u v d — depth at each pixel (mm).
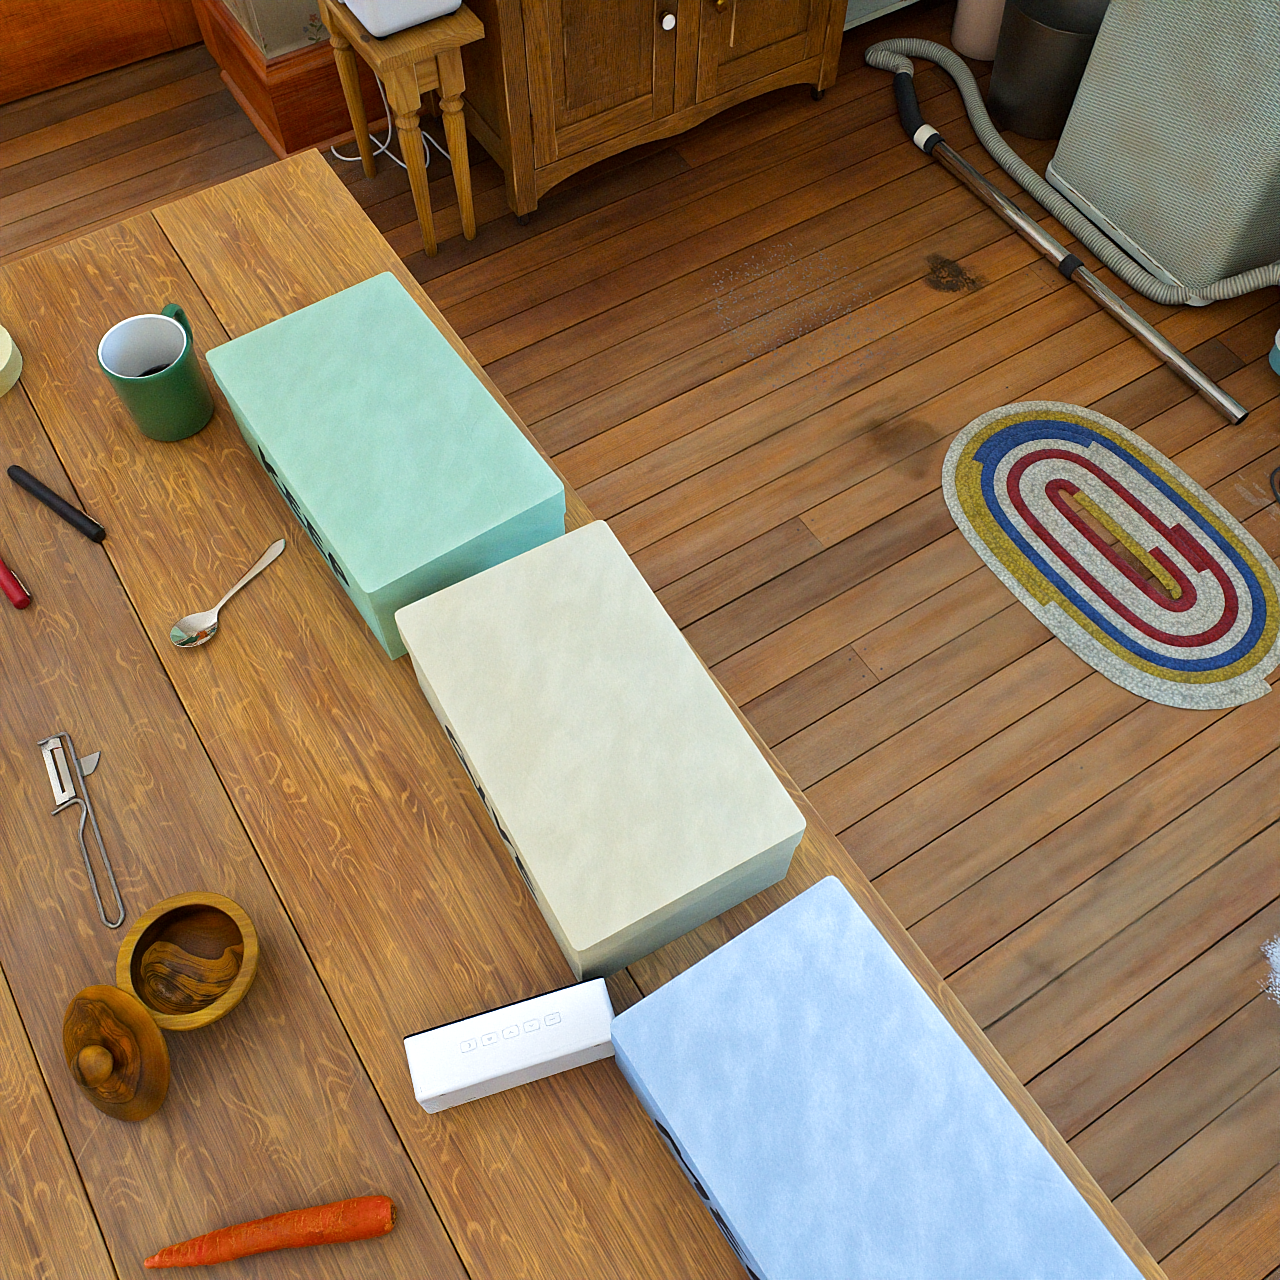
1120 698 1889
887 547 2028
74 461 1160
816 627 1949
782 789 873
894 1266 721
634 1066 777
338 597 1086
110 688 1039
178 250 1304
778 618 1956
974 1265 721
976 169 2502
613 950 866
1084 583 1991
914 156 2521
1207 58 2012
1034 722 1867
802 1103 766
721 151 2523
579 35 2118
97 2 2504
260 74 2352
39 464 1158
